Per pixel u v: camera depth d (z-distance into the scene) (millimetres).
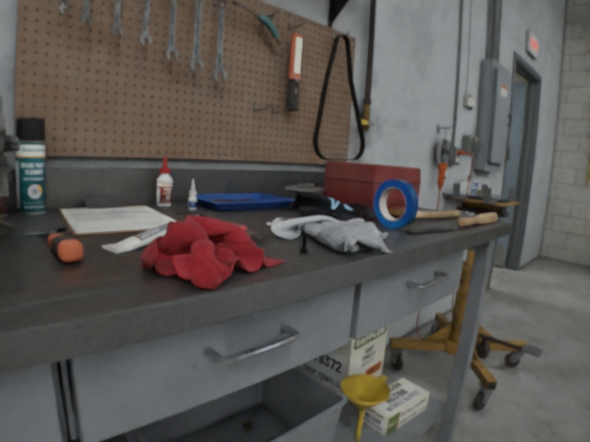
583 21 4002
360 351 1308
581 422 1437
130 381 404
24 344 293
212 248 483
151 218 815
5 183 451
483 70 2481
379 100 1735
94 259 506
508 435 1373
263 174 1316
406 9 1787
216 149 1175
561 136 4316
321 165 1538
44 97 840
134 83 966
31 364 298
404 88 1863
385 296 743
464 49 2279
